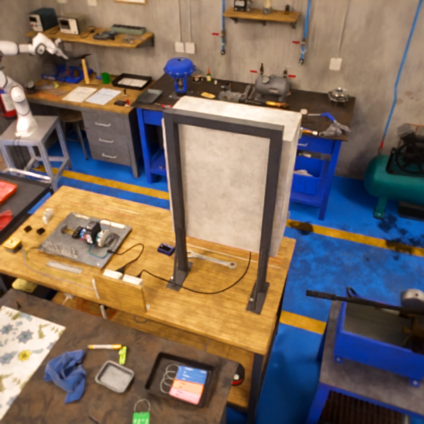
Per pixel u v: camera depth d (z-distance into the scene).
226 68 3.761
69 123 4.807
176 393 1.630
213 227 1.823
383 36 3.152
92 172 4.183
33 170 4.229
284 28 3.367
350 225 3.514
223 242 1.862
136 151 3.930
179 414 1.573
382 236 3.405
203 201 1.744
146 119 3.542
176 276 2.009
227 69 3.763
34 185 2.693
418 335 1.768
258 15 3.169
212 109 1.609
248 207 1.677
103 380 1.680
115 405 1.603
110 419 1.563
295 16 3.132
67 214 2.387
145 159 3.835
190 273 2.030
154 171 3.897
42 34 3.470
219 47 3.659
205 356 1.754
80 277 2.023
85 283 1.994
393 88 3.365
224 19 3.490
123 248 2.170
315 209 3.681
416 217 3.574
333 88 3.535
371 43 3.212
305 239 3.395
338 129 3.003
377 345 1.799
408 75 3.264
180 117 1.466
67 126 4.784
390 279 3.059
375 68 3.316
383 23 3.098
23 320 1.908
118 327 1.871
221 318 1.828
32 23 3.798
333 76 3.472
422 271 3.112
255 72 3.385
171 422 1.551
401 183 3.345
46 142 4.497
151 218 2.347
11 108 3.717
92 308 2.646
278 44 3.464
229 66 3.738
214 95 3.577
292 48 3.445
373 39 3.189
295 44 3.416
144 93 3.584
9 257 2.135
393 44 3.163
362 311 2.031
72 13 3.788
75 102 3.744
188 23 3.620
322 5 3.165
